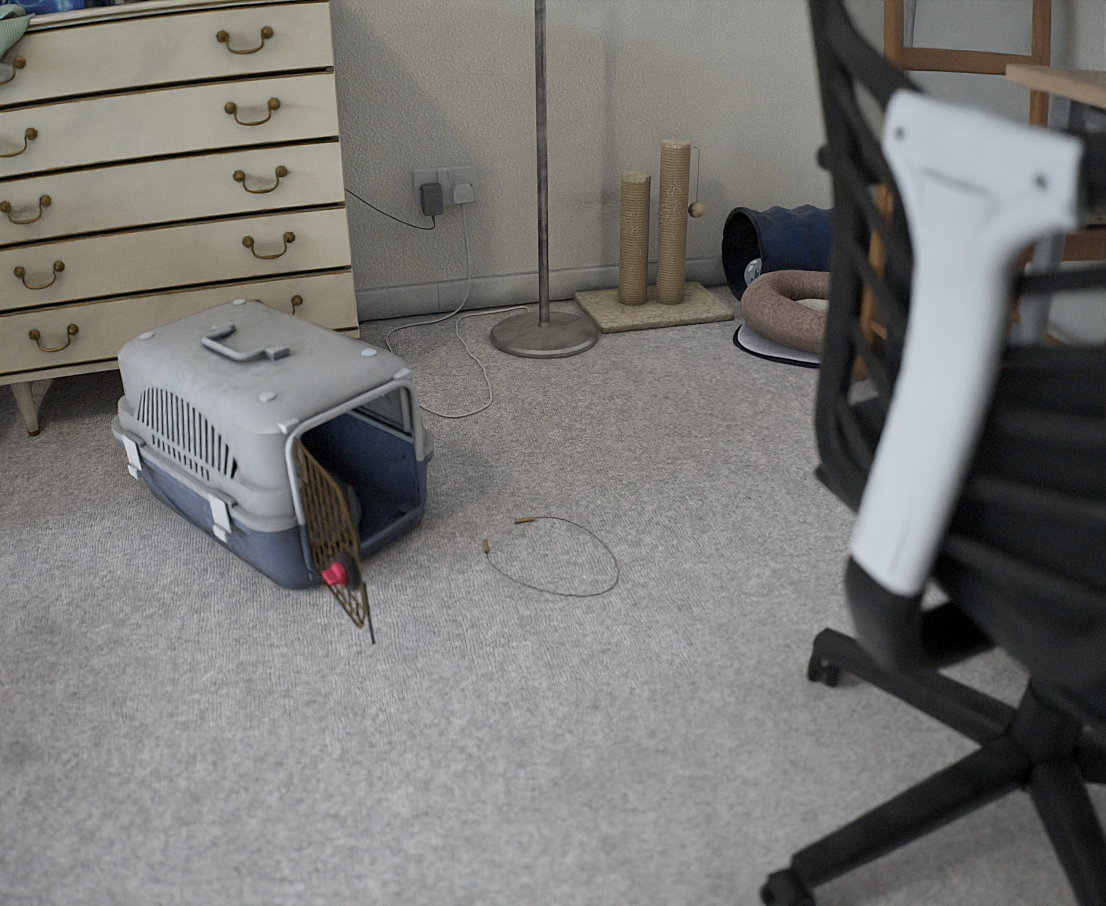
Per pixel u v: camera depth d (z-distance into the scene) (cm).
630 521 151.3
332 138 164.5
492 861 95.0
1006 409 57.7
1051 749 87.1
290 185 164.7
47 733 108.6
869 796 101.4
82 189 154.3
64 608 130.6
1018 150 47.9
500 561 142.1
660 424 180.0
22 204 152.2
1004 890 88.6
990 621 62.2
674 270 224.7
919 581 63.4
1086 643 54.2
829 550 143.7
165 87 152.1
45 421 182.8
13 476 163.5
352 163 209.7
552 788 104.1
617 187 229.7
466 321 226.1
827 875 83.3
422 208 214.6
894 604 64.3
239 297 171.6
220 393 127.5
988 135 49.5
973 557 60.5
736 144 232.2
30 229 154.7
